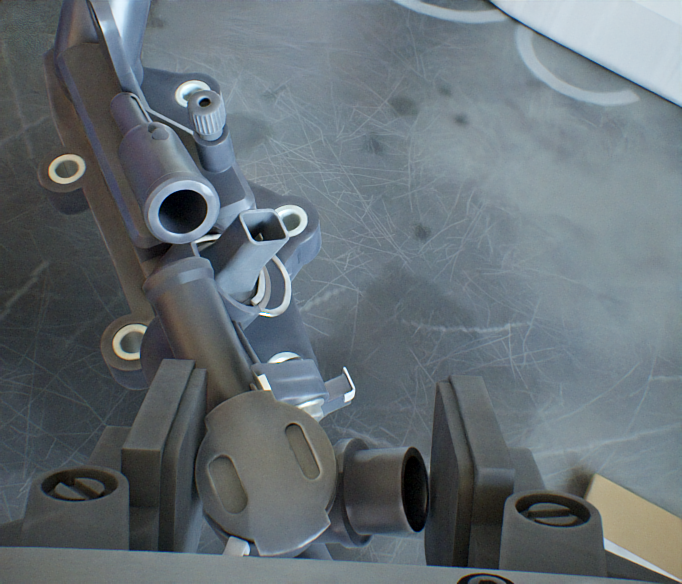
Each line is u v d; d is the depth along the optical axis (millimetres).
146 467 152
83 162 329
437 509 178
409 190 424
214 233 290
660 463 368
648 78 483
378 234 406
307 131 433
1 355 343
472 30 494
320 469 175
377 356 372
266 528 171
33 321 353
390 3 494
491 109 463
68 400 338
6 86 414
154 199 247
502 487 153
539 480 169
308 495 173
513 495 151
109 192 322
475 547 150
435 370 373
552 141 459
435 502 182
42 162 329
